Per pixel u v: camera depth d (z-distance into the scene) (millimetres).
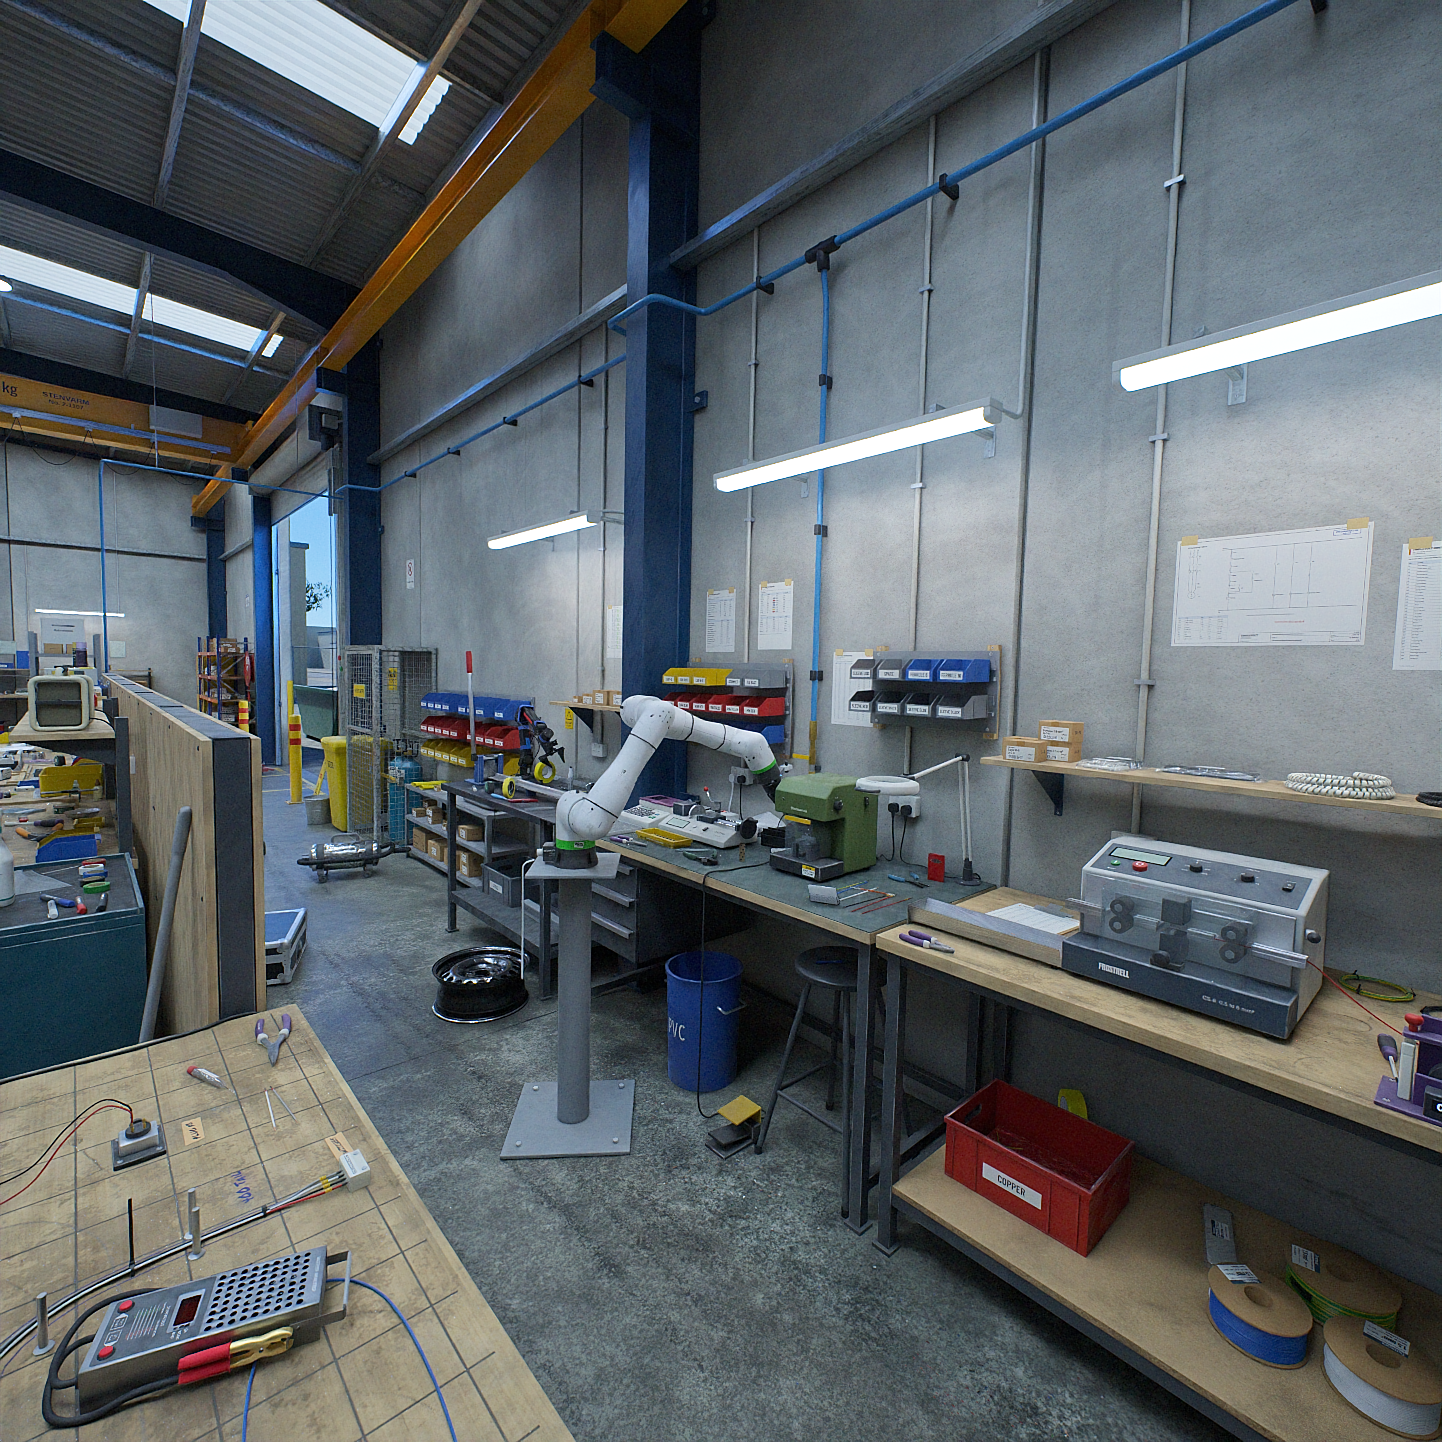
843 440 2467
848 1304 1839
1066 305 2255
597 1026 3232
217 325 8268
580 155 4316
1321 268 1797
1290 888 1536
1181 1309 1618
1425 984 1694
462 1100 2660
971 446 2505
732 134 3344
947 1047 2640
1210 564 1989
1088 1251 1764
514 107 3833
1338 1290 1586
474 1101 2656
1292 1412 1395
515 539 4308
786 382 3137
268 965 3547
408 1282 851
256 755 1479
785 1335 1749
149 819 2517
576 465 4446
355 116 5057
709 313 3378
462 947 4098
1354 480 1762
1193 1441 1527
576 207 4364
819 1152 2419
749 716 3312
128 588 13696
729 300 3264
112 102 5022
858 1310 1822
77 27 4360
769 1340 1735
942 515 2595
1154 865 1731
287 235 6452
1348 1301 1558
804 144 3025
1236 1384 1448
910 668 2498
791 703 3123
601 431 4228
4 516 12524
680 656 3711
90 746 2456
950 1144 2023
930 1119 2613
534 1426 693
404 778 6216
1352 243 1753
